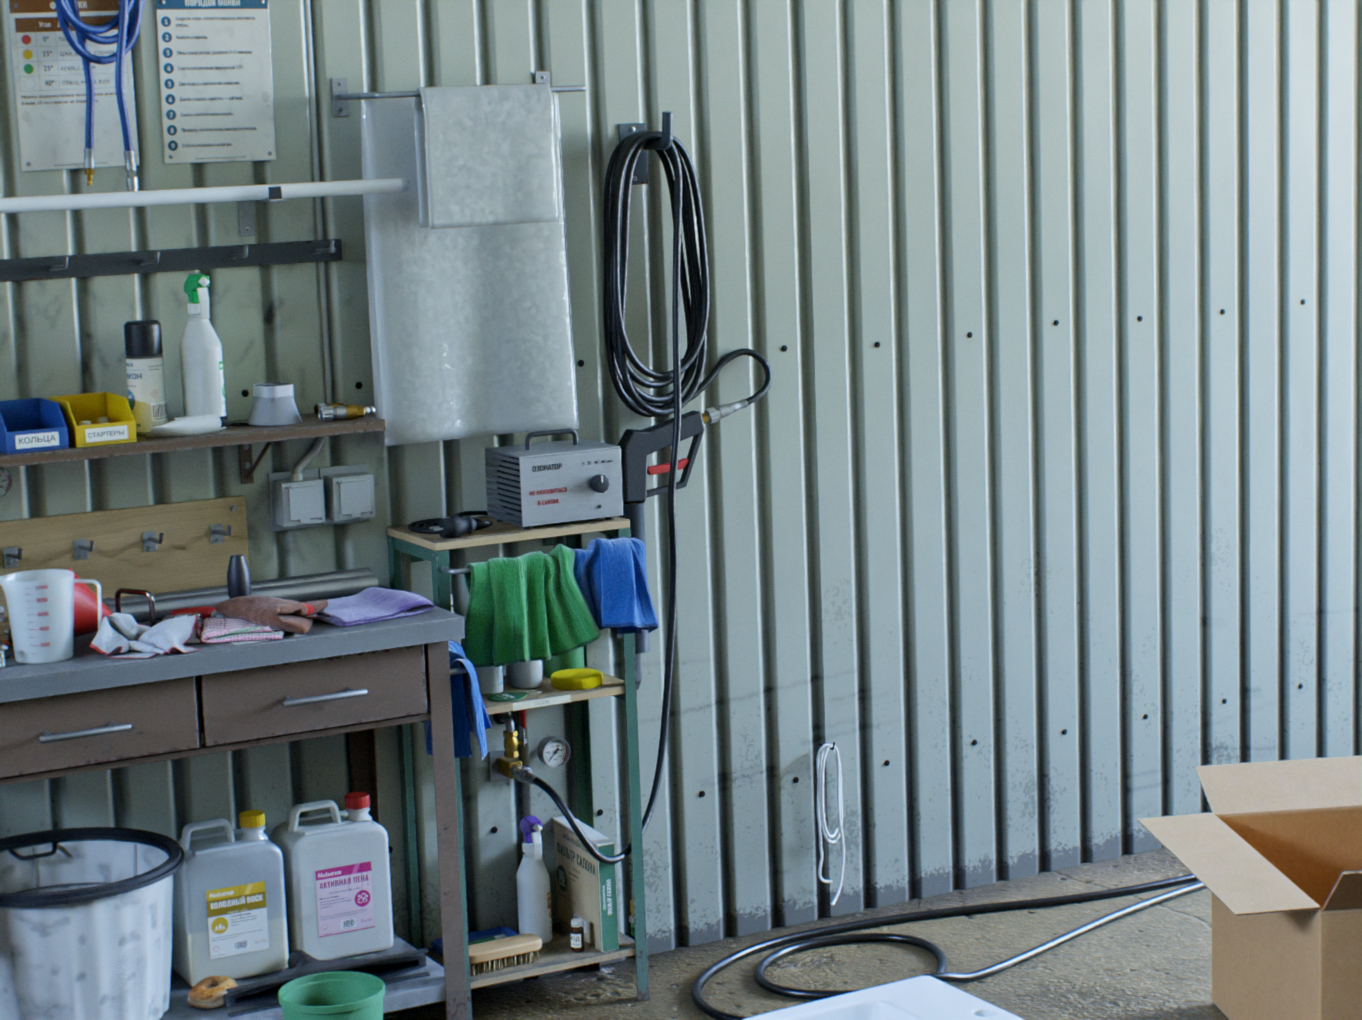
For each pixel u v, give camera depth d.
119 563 4.774
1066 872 5.891
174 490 4.827
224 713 4.471
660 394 5.296
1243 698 6.122
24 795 4.761
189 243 4.786
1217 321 5.939
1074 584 5.835
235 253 4.821
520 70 5.056
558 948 5.143
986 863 5.810
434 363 4.924
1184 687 6.019
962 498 5.664
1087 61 5.685
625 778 5.361
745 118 5.315
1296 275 6.033
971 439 5.657
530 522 4.922
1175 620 5.984
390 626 4.578
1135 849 6.007
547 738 5.212
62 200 4.514
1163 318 5.876
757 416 5.411
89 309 4.720
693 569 5.368
